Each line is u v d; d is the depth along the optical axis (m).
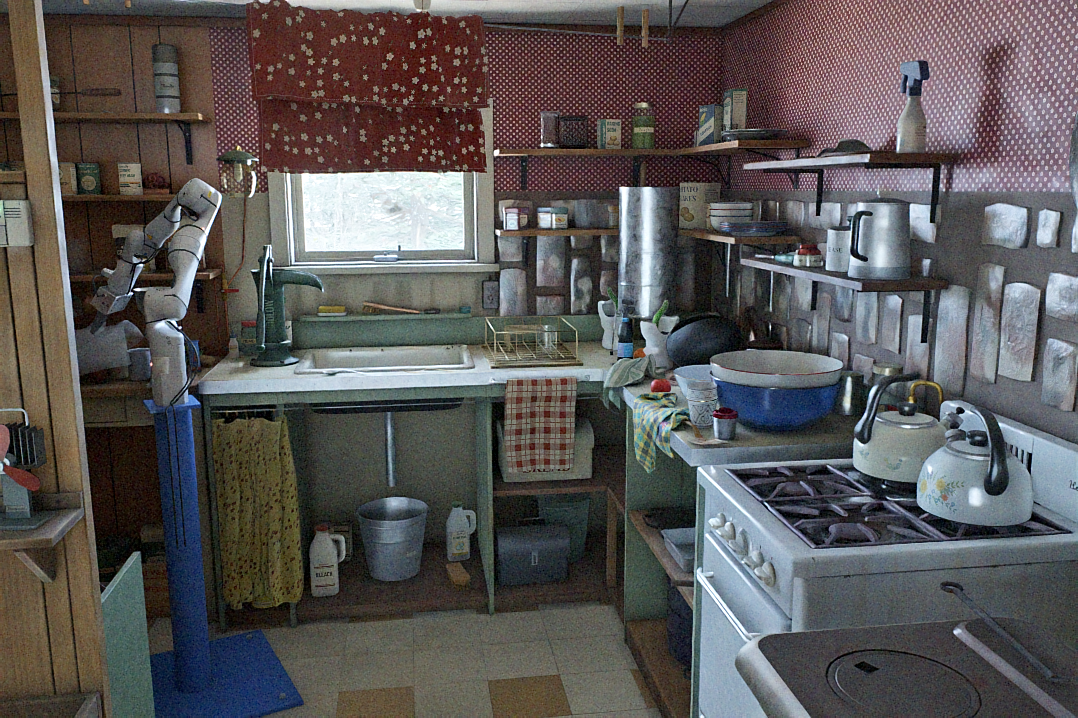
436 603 3.280
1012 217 1.911
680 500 3.033
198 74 3.381
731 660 1.809
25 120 1.600
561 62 3.555
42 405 1.692
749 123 3.378
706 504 2.022
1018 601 1.585
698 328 2.946
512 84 3.544
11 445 1.626
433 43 1.877
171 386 2.618
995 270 1.971
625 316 3.276
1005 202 1.938
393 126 1.931
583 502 3.570
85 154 3.376
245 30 3.376
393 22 1.849
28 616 1.760
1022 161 1.887
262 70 1.735
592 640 3.124
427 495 3.798
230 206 3.481
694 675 2.308
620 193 3.301
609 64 3.582
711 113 3.285
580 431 3.368
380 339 3.627
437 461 3.778
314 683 2.860
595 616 3.299
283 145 1.829
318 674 2.913
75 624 1.775
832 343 2.741
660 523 2.856
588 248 3.700
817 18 2.798
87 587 1.765
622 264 3.325
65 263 1.675
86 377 3.173
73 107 3.342
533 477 3.355
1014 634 1.247
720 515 1.898
